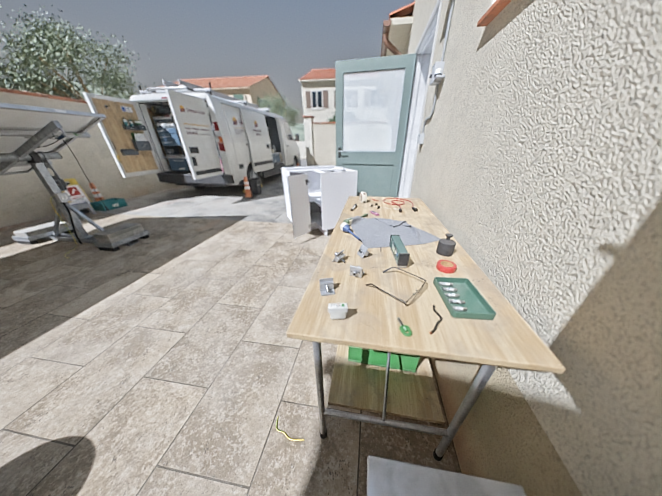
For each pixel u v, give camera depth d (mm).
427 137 1666
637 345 321
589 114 419
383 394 834
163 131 4498
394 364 911
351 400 815
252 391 1061
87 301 1666
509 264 618
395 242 749
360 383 873
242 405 1004
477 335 454
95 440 886
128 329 1415
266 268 2107
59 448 863
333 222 2786
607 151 382
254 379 1115
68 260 2252
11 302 1656
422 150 1802
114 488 763
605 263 372
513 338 447
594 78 414
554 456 439
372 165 3094
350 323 485
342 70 2654
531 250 540
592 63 420
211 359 1218
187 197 4888
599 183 391
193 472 800
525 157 585
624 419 330
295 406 1000
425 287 606
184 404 1008
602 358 366
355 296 570
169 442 880
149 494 750
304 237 2803
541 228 514
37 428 923
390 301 552
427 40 2108
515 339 445
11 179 3192
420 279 642
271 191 5500
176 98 3307
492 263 701
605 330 365
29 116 1830
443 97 1341
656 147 316
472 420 750
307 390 1065
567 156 460
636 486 311
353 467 812
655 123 319
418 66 2480
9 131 1854
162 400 1024
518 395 548
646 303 315
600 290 377
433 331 457
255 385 1087
